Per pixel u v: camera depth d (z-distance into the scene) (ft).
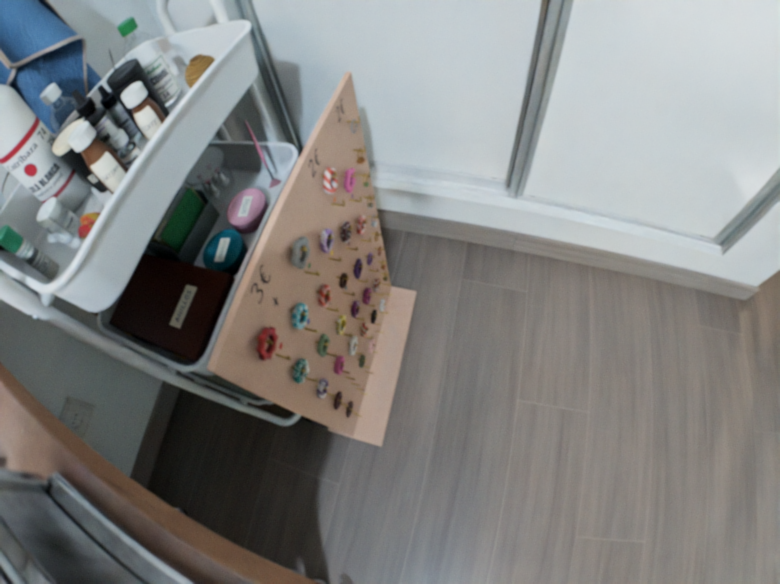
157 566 0.345
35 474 0.387
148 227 1.085
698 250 2.445
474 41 1.956
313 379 1.495
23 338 1.482
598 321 2.884
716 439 2.193
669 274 2.845
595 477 2.288
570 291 3.056
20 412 0.505
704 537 1.850
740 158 1.715
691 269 2.723
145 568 0.342
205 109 1.239
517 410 2.636
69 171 1.174
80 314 1.909
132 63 1.205
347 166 1.619
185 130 1.159
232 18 2.041
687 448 2.225
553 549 2.090
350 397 2.365
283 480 2.561
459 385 2.794
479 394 2.739
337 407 1.939
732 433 2.176
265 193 2.239
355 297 2.115
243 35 1.306
